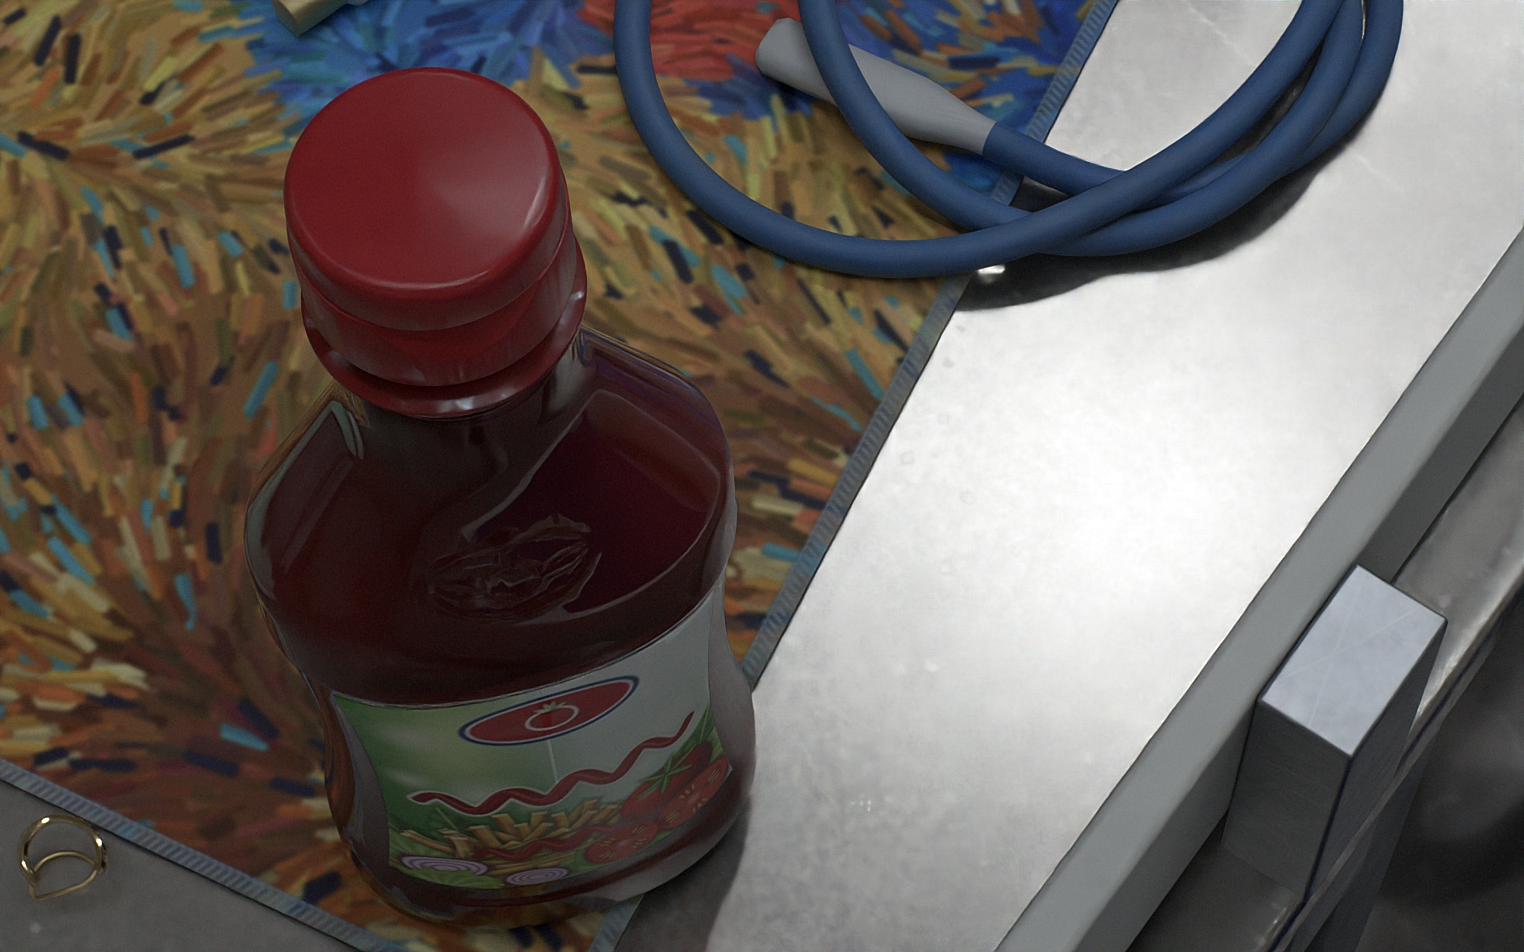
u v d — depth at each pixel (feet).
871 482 2.070
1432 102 2.193
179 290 2.132
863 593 2.036
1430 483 1.904
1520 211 2.154
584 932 1.934
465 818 1.781
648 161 2.172
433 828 1.798
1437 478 1.917
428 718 1.665
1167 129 2.185
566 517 1.564
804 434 2.080
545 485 1.544
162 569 2.043
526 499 1.544
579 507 1.565
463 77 1.417
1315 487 2.066
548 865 1.851
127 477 2.072
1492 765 4.751
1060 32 2.214
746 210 2.126
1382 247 2.143
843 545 2.051
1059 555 2.046
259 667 2.012
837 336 2.111
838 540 2.053
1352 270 2.135
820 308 2.121
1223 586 2.036
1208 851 1.958
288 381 2.101
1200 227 2.124
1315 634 1.797
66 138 2.186
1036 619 2.027
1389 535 1.876
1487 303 1.889
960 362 2.108
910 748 1.990
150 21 2.227
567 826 1.811
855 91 2.127
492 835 1.802
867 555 2.048
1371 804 1.961
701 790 1.867
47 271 2.140
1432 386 1.865
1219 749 1.773
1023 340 2.115
